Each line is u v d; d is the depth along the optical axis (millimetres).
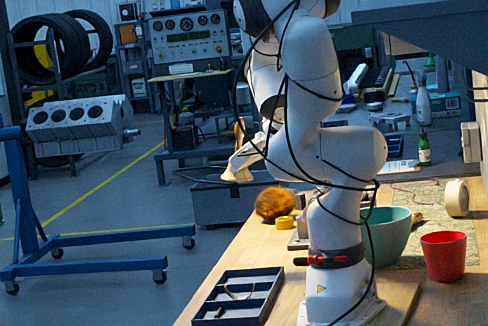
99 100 5980
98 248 6657
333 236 2059
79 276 6037
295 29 1928
